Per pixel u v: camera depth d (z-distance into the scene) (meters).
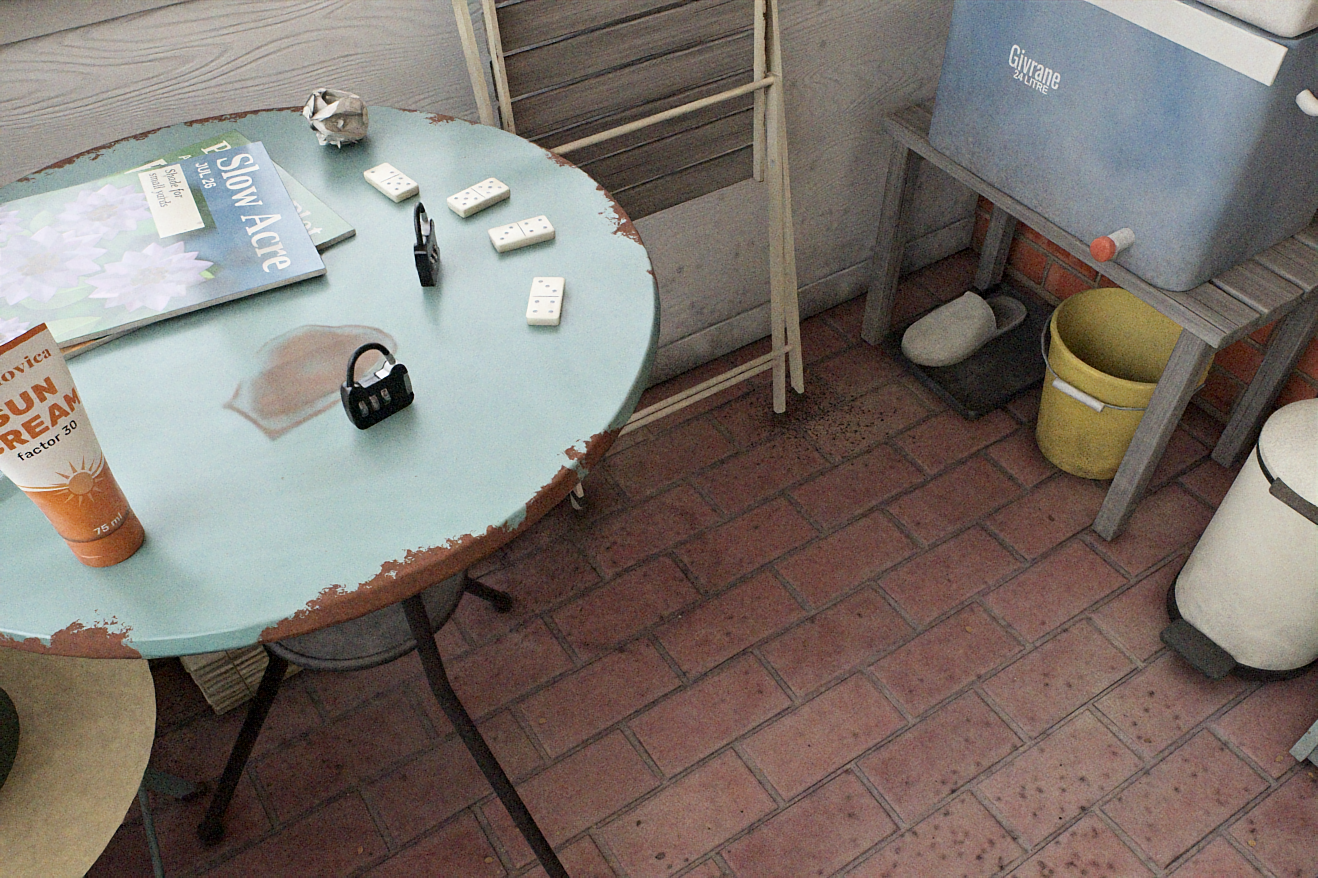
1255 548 1.267
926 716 1.364
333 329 0.737
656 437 1.694
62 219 0.806
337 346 0.724
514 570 1.515
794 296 1.529
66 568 0.599
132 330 0.734
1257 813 1.277
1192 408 1.738
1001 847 1.248
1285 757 1.325
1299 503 1.172
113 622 0.575
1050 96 1.284
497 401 0.689
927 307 1.908
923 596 1.487
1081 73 1.234
